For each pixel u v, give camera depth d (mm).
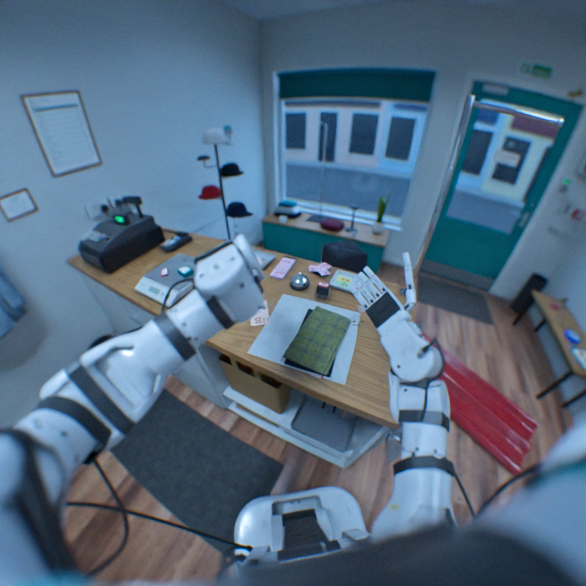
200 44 1358
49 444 146
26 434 109
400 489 285
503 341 1826
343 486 1071
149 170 1490
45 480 124
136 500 953
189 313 313
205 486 1050
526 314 2116
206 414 1379
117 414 253
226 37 1512
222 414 1385
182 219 1948
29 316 1032
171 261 989
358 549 75
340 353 667
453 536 59
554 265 1853
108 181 1252
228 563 200
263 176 2846
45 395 211
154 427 1279
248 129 2270
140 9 897
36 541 75
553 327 1361
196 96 1562
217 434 1281
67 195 1056
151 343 293
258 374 912
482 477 1024
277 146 2646
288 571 65
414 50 1432
